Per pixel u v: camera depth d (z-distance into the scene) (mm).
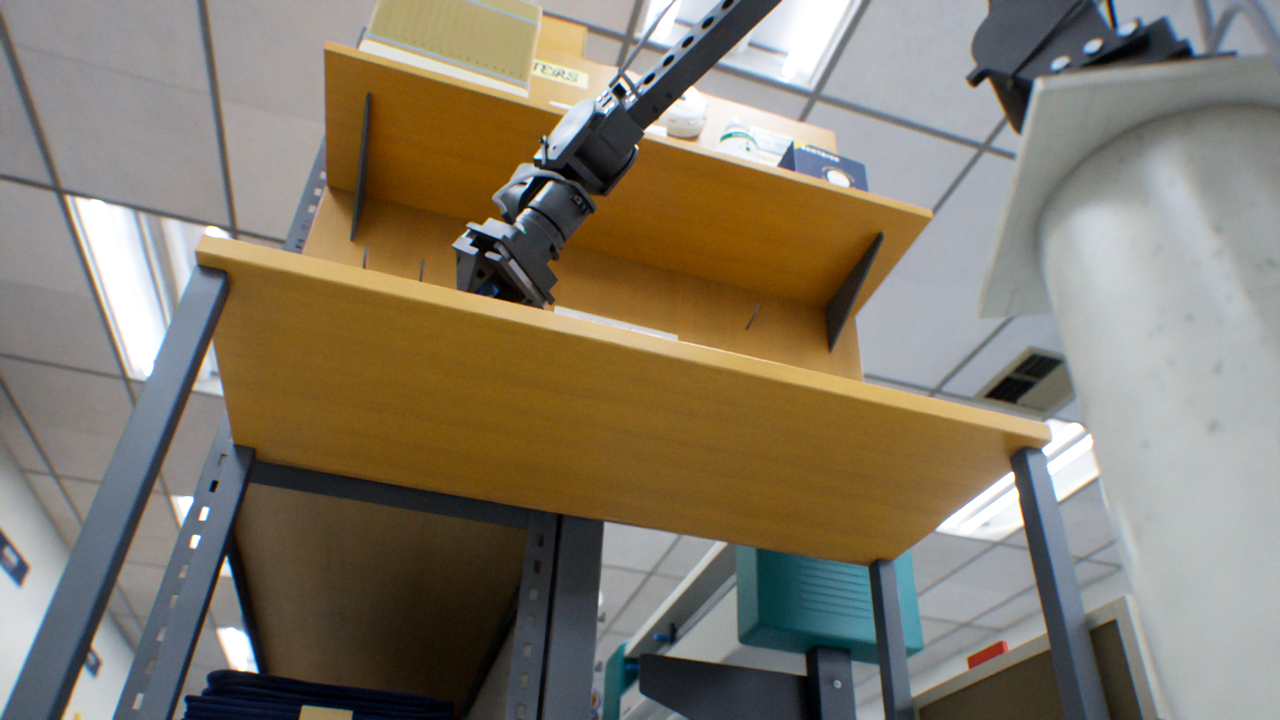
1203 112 435
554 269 1363
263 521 1244
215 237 778
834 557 1239
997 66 570
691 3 2567
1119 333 416
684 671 1280
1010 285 552
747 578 1355
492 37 1252
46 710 572
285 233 3297
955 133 2789
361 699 1099
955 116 2736
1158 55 504
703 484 1075
